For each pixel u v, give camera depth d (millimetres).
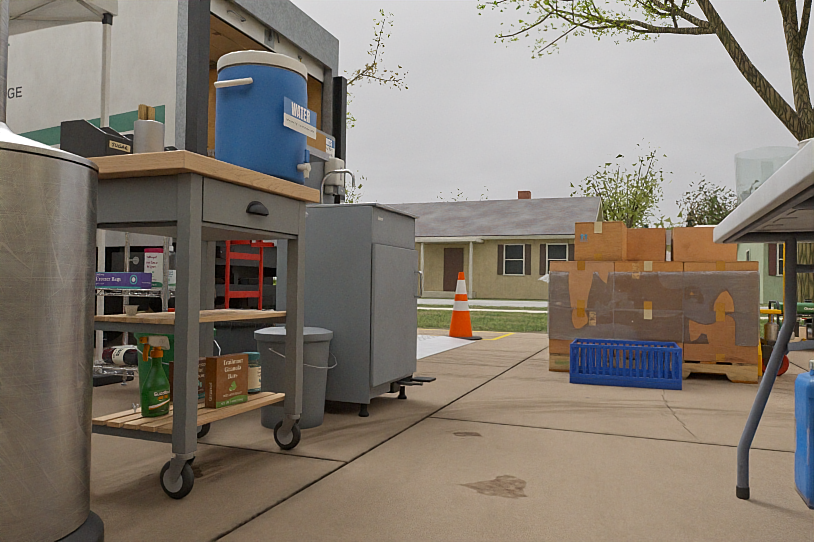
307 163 1981
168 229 1737
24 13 3666
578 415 2686
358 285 2593
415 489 1682
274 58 1929
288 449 2068
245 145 1906
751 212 1158
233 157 1916
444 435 2293
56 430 1165
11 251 1096
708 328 3747
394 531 1393
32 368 1123
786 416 2730
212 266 2207
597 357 3542
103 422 1658
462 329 6363
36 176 1128
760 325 9289
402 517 1478
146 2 4852
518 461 1966
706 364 3753
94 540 1244
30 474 1120
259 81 1912
